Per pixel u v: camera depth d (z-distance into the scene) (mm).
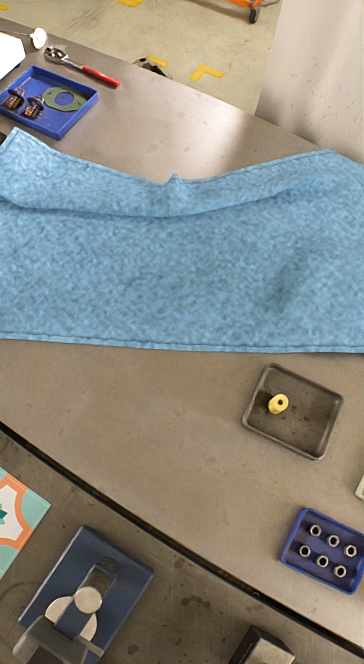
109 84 851
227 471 585
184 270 691
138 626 512
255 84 2079
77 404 620
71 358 644
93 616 483
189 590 528
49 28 2265
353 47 683
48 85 849
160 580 534
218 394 624
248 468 586
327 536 547
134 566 514
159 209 707
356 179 746
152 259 698
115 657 497
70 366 640
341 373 633
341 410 592
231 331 654
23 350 649
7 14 2332
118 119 814
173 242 709
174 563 541
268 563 539
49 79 855
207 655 497
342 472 581
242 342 648
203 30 2242
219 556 544
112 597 500
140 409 617
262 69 2122
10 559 541
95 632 484
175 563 541
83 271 691
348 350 630
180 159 777
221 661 494
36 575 535
